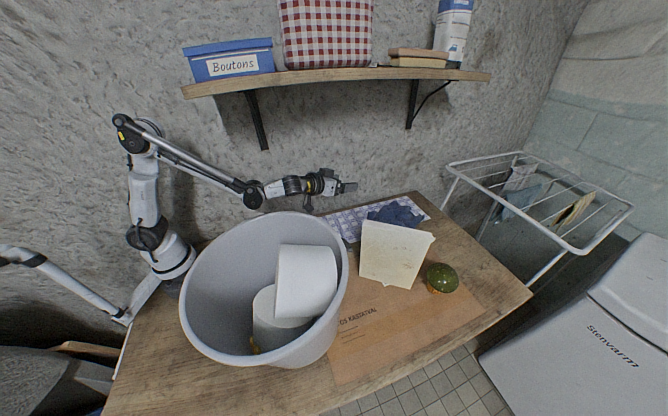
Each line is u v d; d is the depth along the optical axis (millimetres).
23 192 370
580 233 814
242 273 416
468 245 625
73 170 394
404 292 503
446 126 739
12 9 241
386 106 611
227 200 622
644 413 350
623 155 595
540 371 577
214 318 309
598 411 415
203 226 650
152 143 307
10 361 430
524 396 644
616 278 399
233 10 349
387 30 472
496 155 891
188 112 440
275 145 568
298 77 319
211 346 222
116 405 292
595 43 581
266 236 425
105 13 270
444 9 402
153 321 445
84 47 284
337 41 338
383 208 732
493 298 475
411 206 803
